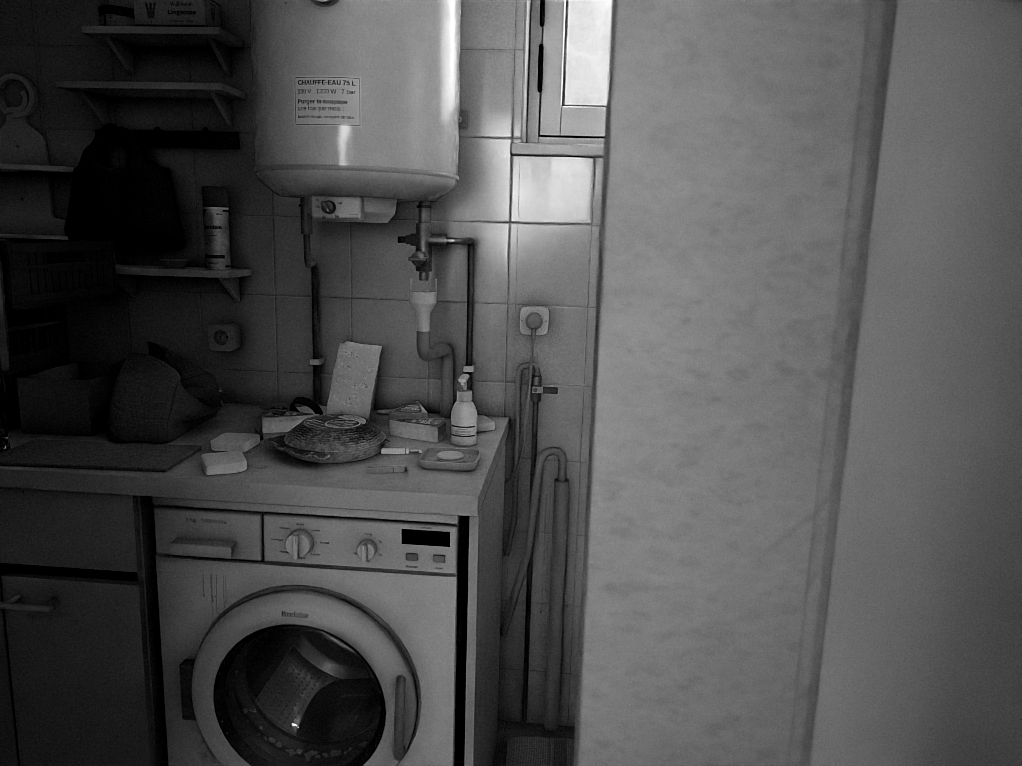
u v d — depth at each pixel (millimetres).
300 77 1443
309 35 1424
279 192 1582
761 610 352
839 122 311
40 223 1992
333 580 1478
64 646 1545
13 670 1566
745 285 326
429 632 1480
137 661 1536
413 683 1486
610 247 327
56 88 1936
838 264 321
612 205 324
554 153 1833
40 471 1465
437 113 1538
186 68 1897
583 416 1967
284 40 1445
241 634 1468
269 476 1467
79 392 1681
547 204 1878
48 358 1826
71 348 2061
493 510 1680
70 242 1688
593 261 1893
